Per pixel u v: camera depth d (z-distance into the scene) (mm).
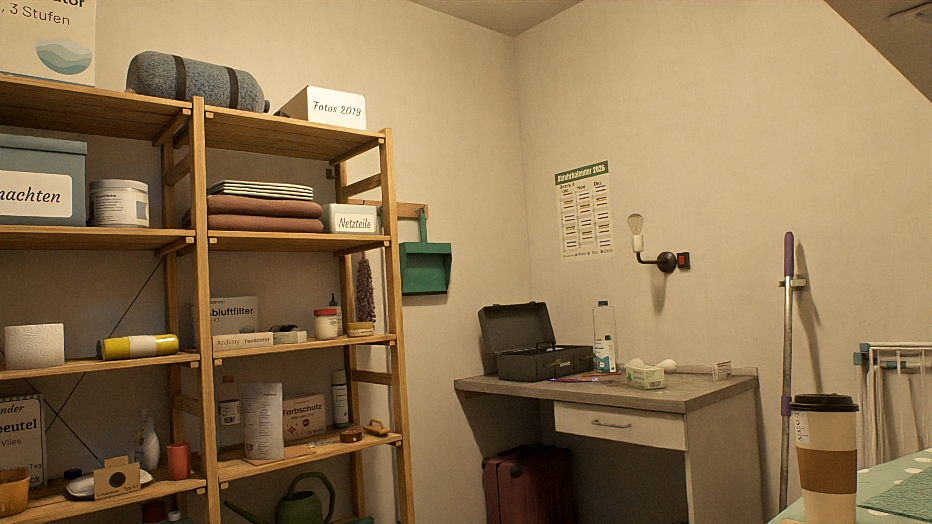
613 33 2466
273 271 1996
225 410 1755
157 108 1485
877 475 910
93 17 1442
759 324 2018
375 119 2329
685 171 2226
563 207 2683
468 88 2683
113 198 1396
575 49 2622
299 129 1750
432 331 2422
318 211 1741
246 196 1645
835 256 1832
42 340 1270
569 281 2663
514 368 2310
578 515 2629
